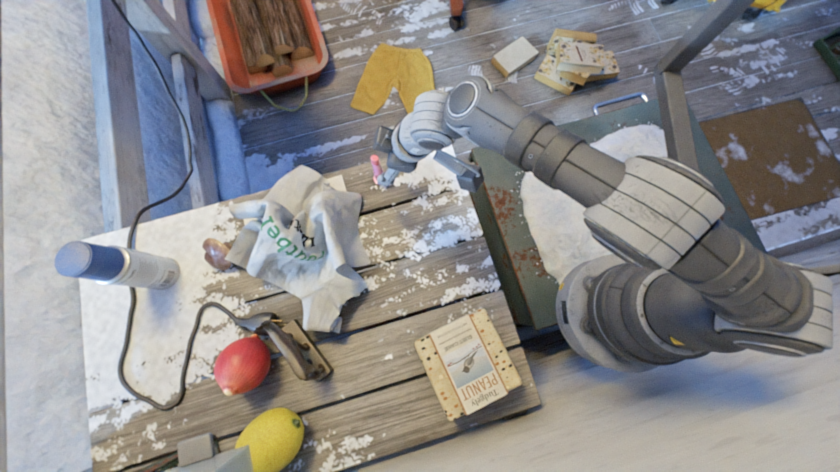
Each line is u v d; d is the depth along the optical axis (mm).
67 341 842
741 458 289
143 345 521
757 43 1573
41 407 783
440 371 453
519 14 1607
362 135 1460
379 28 1588
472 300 538
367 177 585
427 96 291
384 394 506
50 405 793
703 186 178
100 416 498
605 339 444
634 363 473
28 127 899
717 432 329
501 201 780
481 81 252
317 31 1445
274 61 1466
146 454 487
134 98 879
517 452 416
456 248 557
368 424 497
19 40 958
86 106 1016
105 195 736
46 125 928
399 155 371
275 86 1433
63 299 855
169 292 539
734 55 1557
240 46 1555
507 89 1514
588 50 1368
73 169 937
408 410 501
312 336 525
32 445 755
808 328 251
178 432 494
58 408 799
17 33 962
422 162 591
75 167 942
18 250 822
